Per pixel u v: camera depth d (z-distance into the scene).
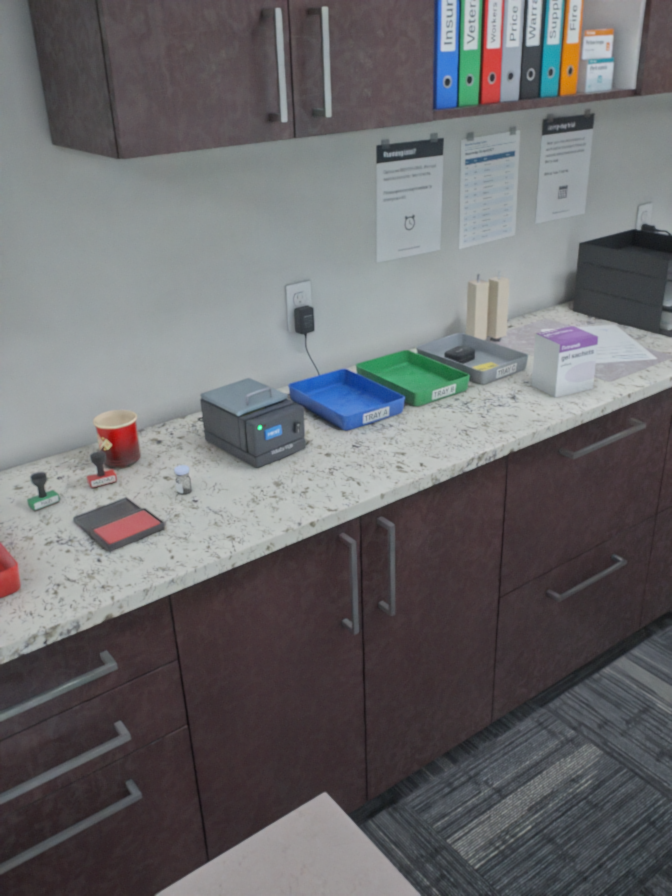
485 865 1.919
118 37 1.288
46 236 1.647
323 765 1.819
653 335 2.334
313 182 1.959
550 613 2.154
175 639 1.466
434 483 1.687
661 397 2.114
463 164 2.206
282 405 1.744
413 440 1.804
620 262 2.367
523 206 2.391
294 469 1.705
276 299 2.009
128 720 1.458
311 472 1.691
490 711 2.145
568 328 2.015
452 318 2.377
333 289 2.098
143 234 1.761
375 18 1.537
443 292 2.322
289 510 1.561
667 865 1.902
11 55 1.504
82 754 1.381
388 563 1.666
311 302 2.066
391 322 2.248
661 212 2.778
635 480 2.177
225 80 1.411
